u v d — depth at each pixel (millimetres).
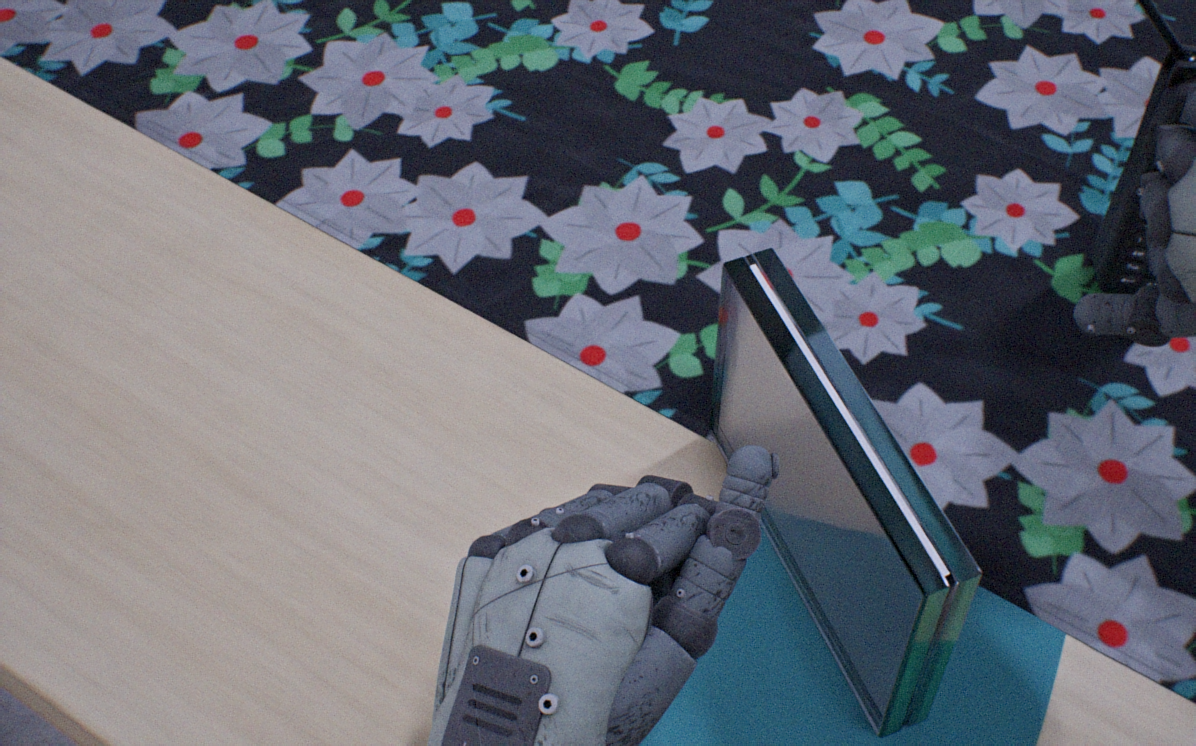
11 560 641
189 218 770
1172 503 665
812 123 819
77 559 642
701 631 474
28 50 850
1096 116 825
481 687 471
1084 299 564
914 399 700
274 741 590
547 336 722
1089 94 837
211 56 849
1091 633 624
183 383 702
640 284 743
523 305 734
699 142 809
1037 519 659
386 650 616
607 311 732
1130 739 595
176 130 810
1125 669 614
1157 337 548
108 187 783
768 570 641
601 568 469
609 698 463
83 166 793
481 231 765
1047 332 727
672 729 595
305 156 798
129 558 642
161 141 805
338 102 826
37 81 835
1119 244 710
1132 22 877
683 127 816
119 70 841
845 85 839
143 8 875
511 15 875
